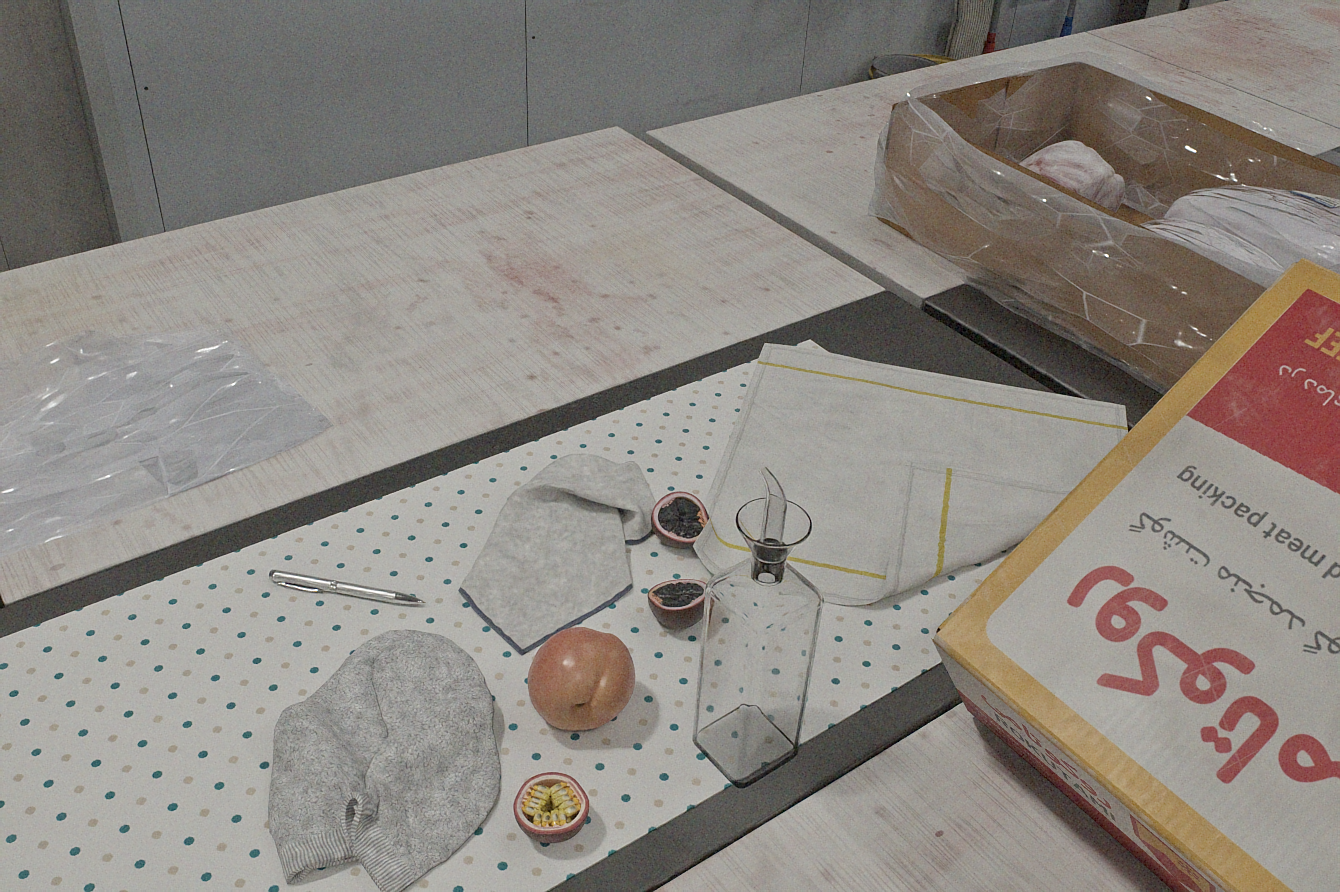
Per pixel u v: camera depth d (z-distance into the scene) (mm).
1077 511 856
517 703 956
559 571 1070
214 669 967
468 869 834
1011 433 1285
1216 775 732
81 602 1020
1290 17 2598
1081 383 1372
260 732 919
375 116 3034
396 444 1219
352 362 1333
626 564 1077
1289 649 754
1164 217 1540
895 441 1259
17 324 1363
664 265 1544
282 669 971
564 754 918
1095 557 833
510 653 998
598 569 1071
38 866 815
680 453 1227
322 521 1117
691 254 1571
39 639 981
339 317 1406
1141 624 797
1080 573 831
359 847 821
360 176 3095
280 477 1168
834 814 888
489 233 1591
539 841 838
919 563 1094
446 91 3117
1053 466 1241
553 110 3342
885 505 1174
